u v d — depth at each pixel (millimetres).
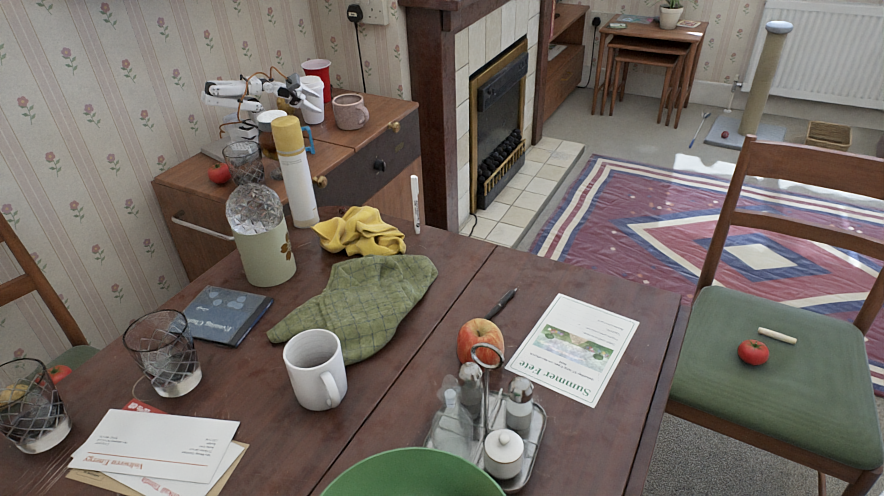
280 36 1866
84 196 1424
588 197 2678
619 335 951
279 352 951
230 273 1129
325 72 1807
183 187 1460
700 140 3118
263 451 800
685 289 2139
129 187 1527
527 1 2464
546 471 758
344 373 855
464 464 670
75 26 1303
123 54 1418
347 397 870
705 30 3186
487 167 2537
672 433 1651
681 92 3120
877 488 1495
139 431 831
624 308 1004
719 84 3400
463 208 2431
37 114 1280
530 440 787
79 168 1395
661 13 3062
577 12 3350
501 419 816
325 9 1924
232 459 788
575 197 2677
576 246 2378
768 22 2792
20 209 1300
